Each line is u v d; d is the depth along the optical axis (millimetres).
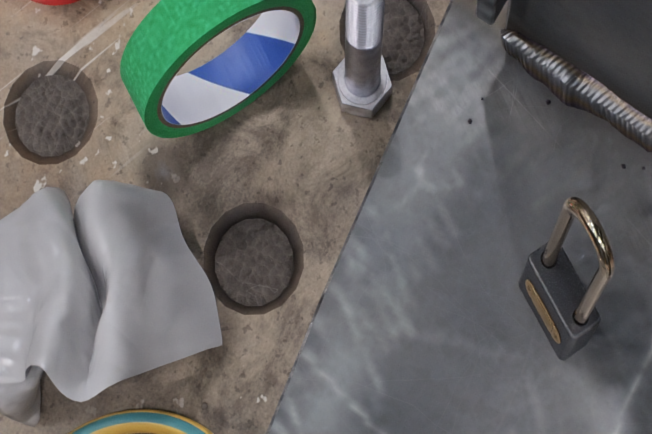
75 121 734
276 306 706
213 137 729
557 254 630
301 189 721
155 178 723
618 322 676
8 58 741
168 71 649
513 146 700
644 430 662
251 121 731
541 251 647
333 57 741
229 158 726
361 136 729
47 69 742
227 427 689
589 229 568
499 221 690
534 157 699
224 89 725
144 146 728
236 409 691
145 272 659
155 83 653
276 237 720
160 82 654
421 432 662
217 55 741
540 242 687
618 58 668
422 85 709
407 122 704
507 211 691
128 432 679
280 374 696
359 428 663
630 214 691
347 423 664
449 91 708
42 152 731
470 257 685
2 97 735
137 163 725
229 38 744
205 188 721
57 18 747
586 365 671
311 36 744
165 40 647
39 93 740
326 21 746
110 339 632
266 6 655
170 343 662
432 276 683
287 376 695
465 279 682
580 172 697
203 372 696
